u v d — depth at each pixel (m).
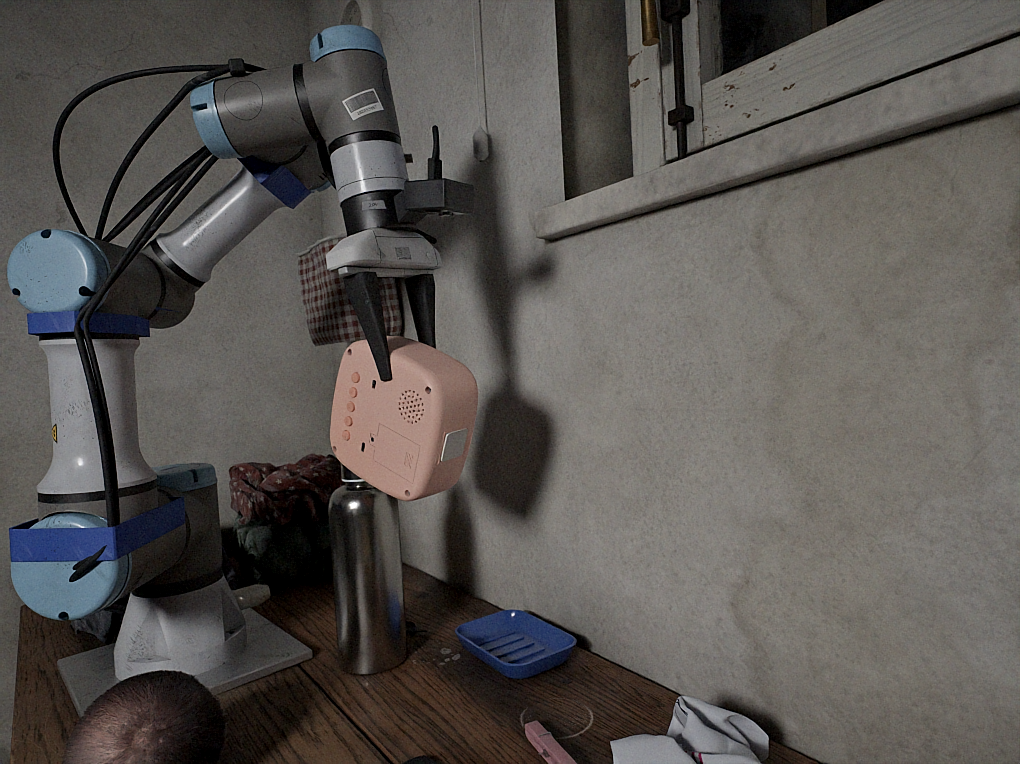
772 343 0.497
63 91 0.986
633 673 0.627
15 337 0.949
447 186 0.499
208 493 0.692
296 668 0.681
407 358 0.531
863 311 0.441
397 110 0.954
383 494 0.665
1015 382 0.377
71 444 0.547
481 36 0.773
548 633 0.695
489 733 0.540
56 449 0.552
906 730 0.439
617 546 0.649
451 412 0.526
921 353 0.415
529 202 0.720
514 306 0.758
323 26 1.157
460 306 0.853
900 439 0.429
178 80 1.079
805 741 0.499
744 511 0.528
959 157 0.391
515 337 0.761
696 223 0.545
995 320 0.383
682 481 0.577
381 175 0.530
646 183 0.557
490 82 0.764
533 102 0.703
